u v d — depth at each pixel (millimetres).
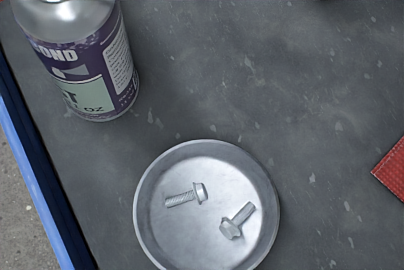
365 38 493
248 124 470
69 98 429
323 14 500
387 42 492
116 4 341
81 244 444
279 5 502
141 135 467
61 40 328
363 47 491
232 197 438
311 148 465
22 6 321
